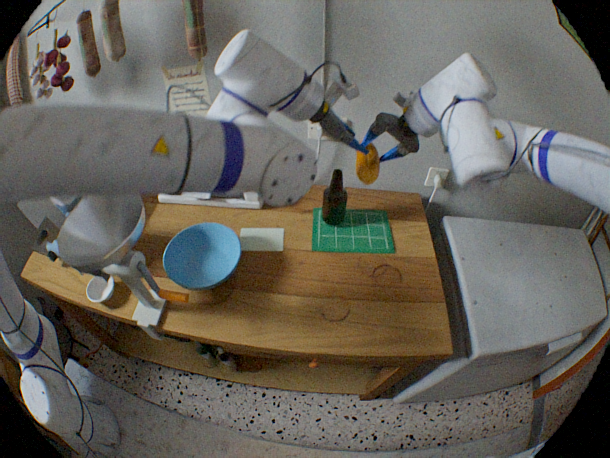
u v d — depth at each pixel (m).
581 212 0.906
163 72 0.758
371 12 0.592
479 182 0.408
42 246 0.766
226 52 0.429
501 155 0.367
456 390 0.956
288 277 0.746
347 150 0.911
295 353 0.617
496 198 0.957
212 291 0.713
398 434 1.077
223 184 0.337
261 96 0.452
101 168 0.224
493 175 0.383
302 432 1.121
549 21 0.404
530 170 0.394
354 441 1.075
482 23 0.533
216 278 0.737
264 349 0.621
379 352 0.595
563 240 0.836
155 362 1.215
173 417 0.559
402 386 1.100
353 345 0.611
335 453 0.511
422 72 0.688
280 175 0.372
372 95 0.765
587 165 0.233
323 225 0.871
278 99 0.477
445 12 0.545
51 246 0.716
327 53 0.693
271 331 0.639
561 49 0.460
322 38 0.664
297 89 0.466
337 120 0.542
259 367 1.232
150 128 0.253
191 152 0.284
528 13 0.436
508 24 0.502
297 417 1.178
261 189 0.375
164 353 1.252
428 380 0.853
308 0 0.589
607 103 0.443
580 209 0.896
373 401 1.221
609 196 0.185
